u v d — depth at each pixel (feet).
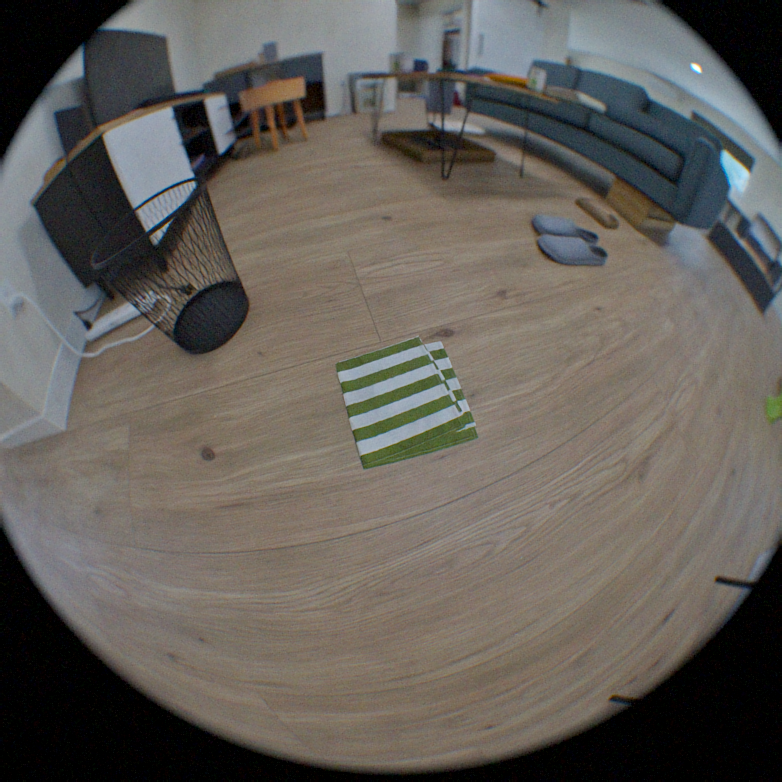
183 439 1.213
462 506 1.094
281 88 3.276
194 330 1.650
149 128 1.257
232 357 1.545
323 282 1.918
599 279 2.048
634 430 1.235
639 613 0.477
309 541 0.984
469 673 0.524
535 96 2.041
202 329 1.655
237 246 2.256
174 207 2.052
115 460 1.038
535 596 0.776
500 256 2.131
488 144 4.617
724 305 2.118
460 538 1.003
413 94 12.573
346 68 5.808
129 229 1.476
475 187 2.988
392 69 2.763
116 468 1.008
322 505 1.092
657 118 2.113
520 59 5.913
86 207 1.003
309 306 1.784
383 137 4.224
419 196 2.748
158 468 1.084
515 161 3.967
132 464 1.056
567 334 1.668
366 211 2.529
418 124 5.651
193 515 0.971
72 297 1.407
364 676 0.534
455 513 1.075
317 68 4.778
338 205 2.625
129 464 1.051
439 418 1.338
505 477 1.164
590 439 1.239
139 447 1.132
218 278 1.992
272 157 4.092
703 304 2.031
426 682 0.505
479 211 2.590
